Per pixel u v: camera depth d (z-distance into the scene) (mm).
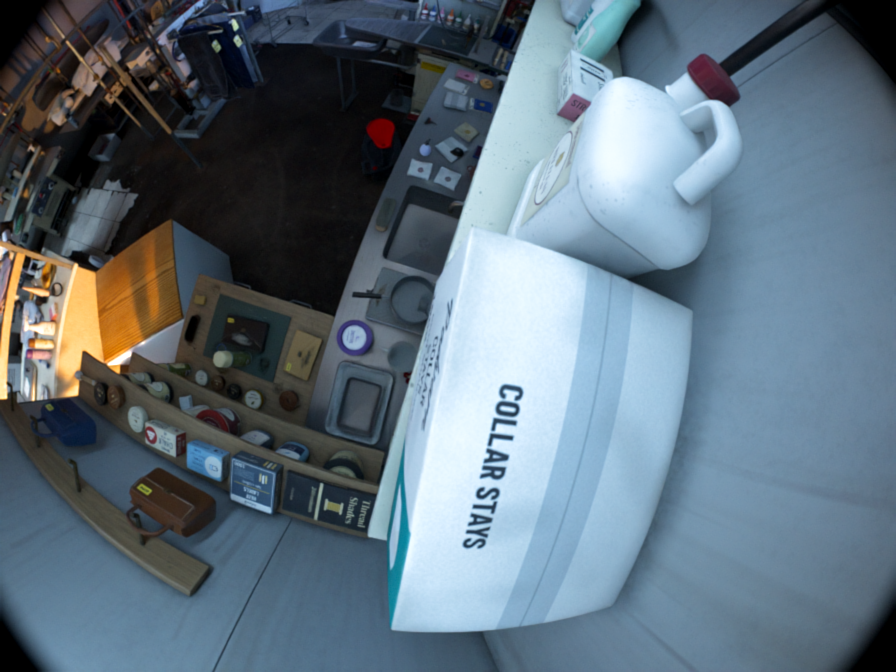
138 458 475
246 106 1946
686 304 274
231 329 1115
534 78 397
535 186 309
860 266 65
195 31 509
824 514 62
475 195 361
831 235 92
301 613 332
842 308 86
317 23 2087
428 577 175
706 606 118
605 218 187
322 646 276
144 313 1107
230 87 894
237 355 1028
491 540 185
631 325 211
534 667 241
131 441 513
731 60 125
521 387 193
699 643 97
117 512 268
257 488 552
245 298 1167
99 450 382
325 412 1177
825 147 73
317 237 2059
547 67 406
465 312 188
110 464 376
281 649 237
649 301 217
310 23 2071
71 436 281
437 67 1549
